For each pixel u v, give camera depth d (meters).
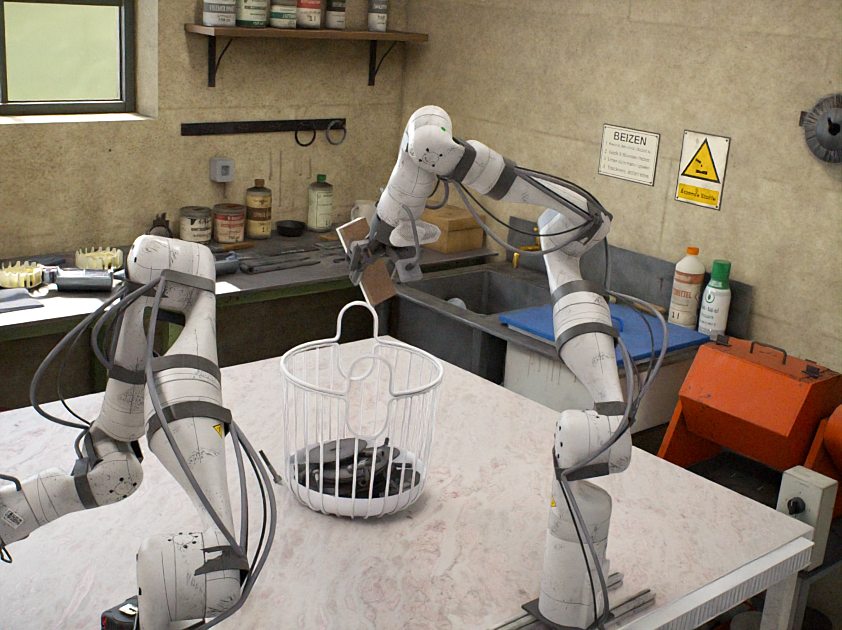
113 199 3.413
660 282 3.216
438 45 3.860
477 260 3.718
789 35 2.821
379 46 3.926
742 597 1.867
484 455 2.263
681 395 2.659
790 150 2.865
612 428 1.554
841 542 2.511
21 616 1.601
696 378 2.650
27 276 2.922
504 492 2.104
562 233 1.751
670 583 1.821
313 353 2.794
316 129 3.835
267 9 3.588
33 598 1.648
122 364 1.426
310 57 3.747
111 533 1.850
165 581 1.115
